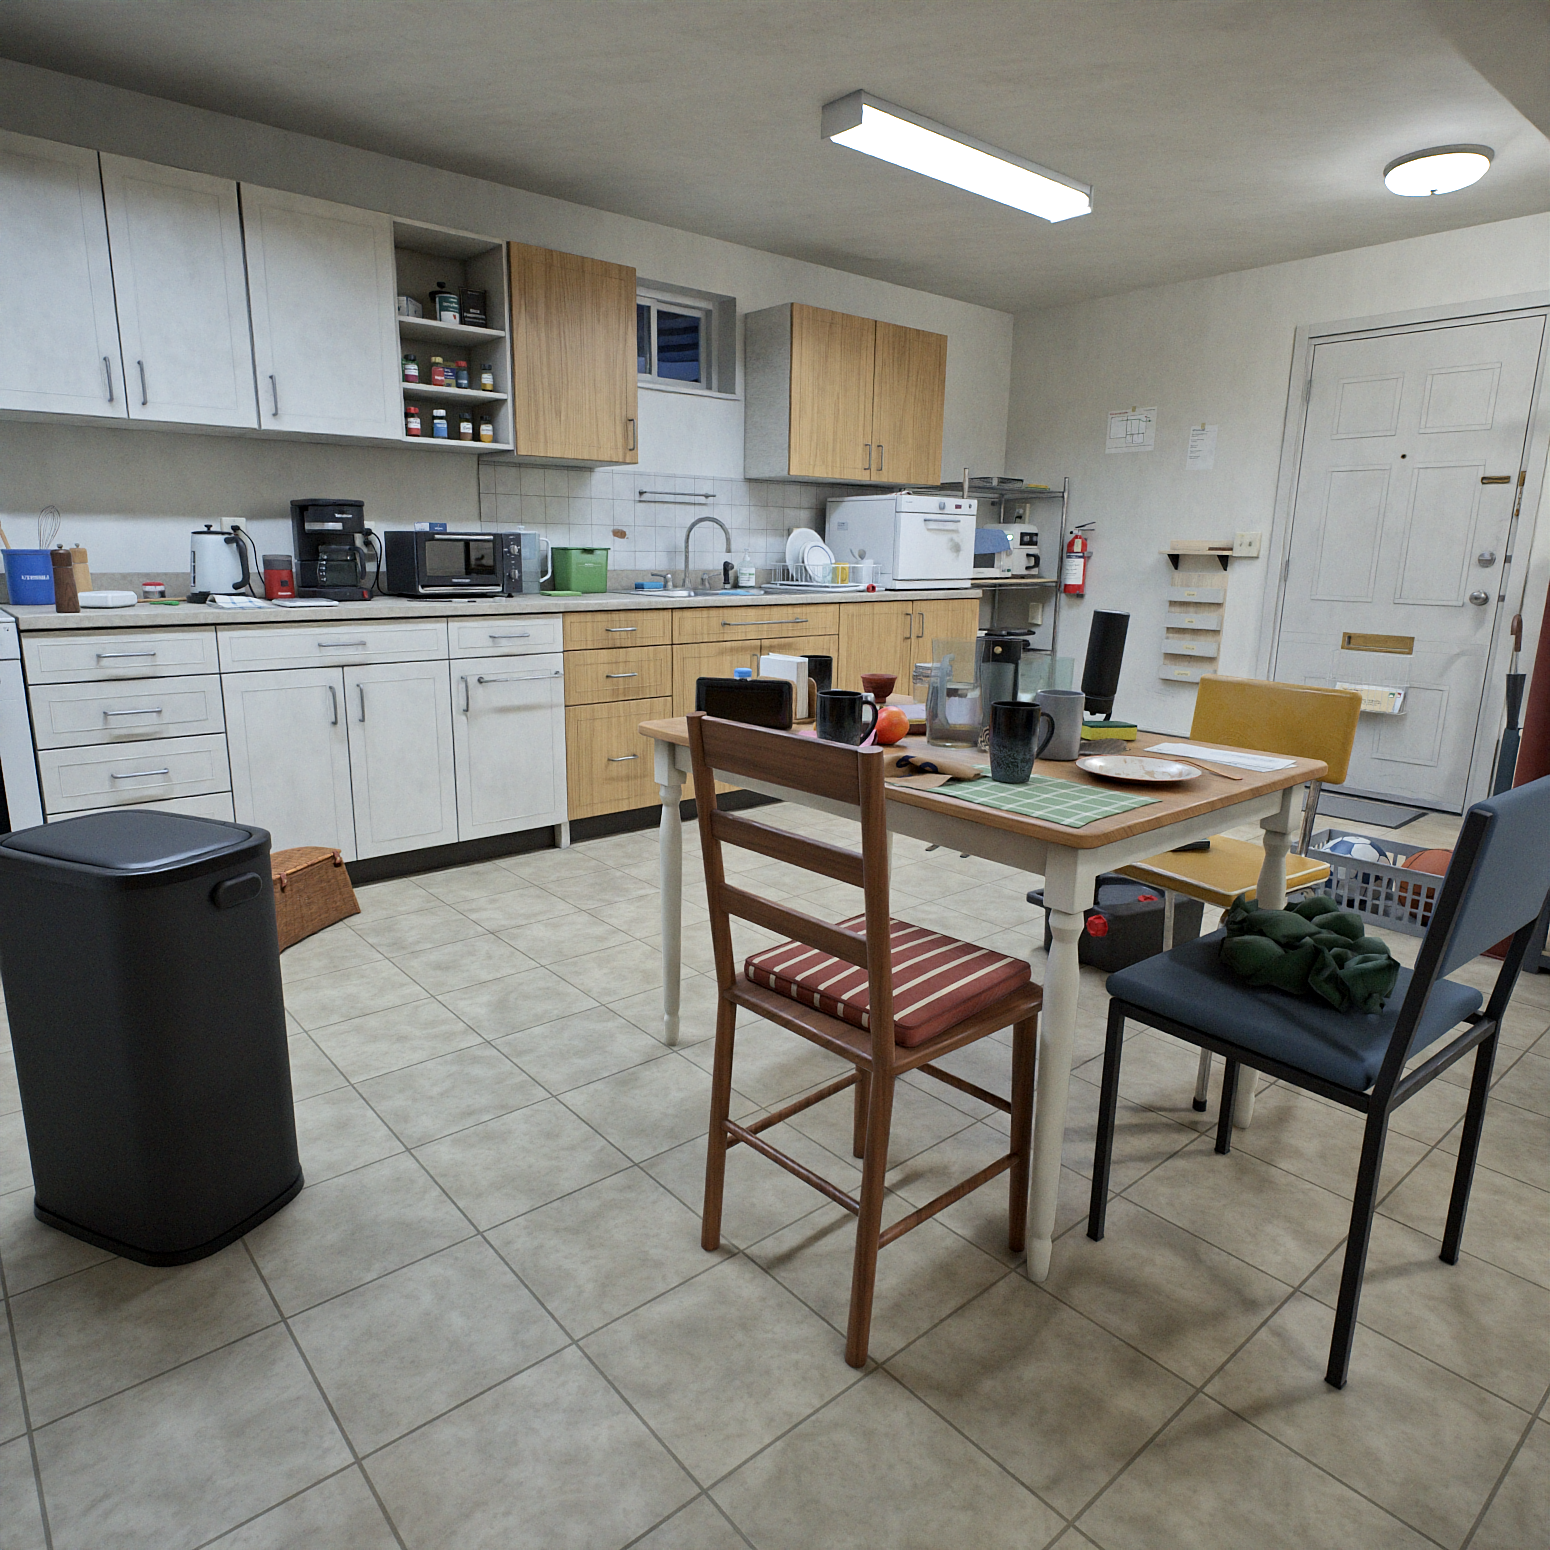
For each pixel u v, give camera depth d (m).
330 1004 2.505
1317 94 2.989
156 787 2.885
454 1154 1.899
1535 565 4.150
